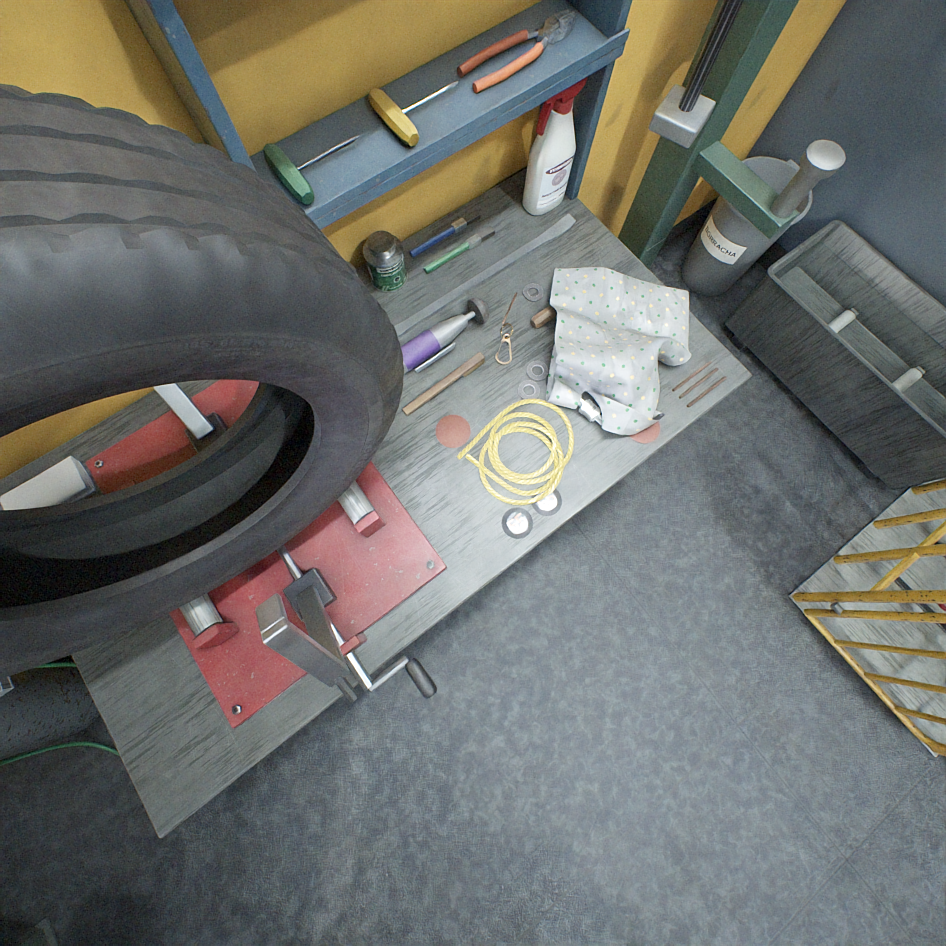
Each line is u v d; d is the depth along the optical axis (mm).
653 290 925
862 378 1531
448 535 803
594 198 1329
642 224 1278
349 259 929
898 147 1425
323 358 396
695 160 1070
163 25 395
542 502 818
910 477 1600
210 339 301
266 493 750
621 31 703
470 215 967
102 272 245
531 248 950
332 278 365
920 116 1351
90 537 656
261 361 356
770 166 1628
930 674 1554
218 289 288
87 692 1417
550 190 927
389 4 616
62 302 237
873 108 1421
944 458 1473
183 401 766
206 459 662
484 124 673
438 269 946
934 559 1655
